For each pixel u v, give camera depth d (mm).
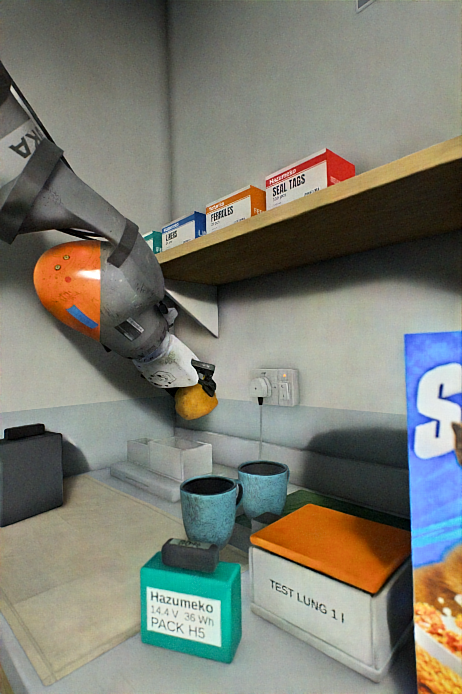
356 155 784
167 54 1271
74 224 463
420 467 300
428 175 444
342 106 807
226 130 1067
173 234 913
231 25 1052
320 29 846
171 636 385
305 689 338
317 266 852
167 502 789
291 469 880
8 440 722
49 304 508
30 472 726
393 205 532
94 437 1052
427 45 685
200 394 749
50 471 759
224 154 1073
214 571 388
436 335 294
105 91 1113
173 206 1251
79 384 1029
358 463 760
